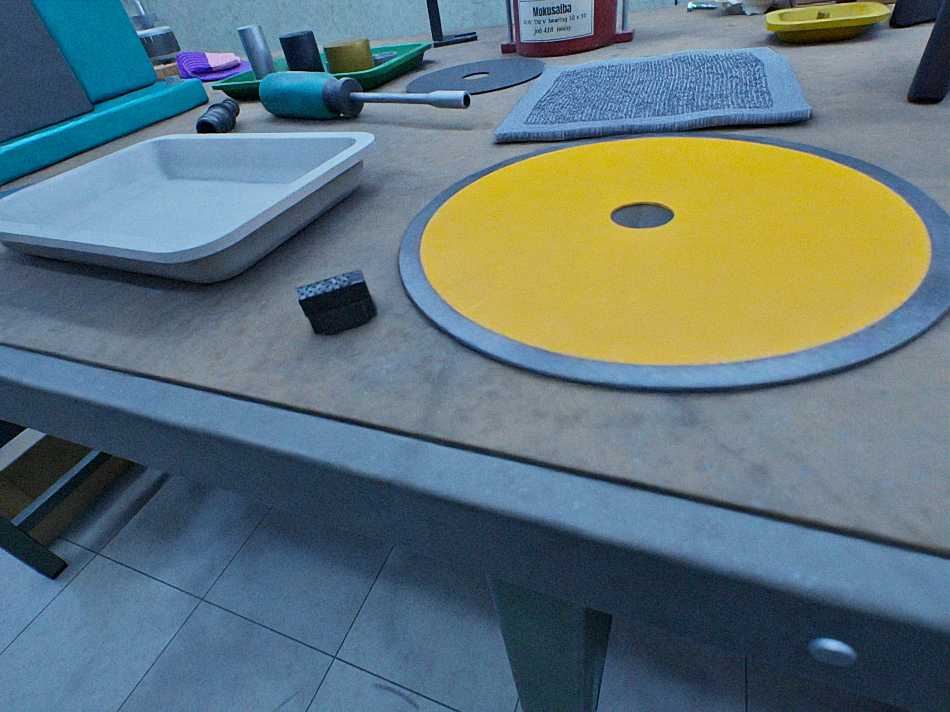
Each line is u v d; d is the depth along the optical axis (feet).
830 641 0.278
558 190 0.673
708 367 0.380
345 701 2.710
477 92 1.168
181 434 0.438
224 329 0.533
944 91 0.720
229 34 2.493
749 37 1.229
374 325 0.499
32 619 3.340
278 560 3.419
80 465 3.653
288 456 0.388
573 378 0.393
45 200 0.818
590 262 0.521
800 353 0.378
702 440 0.338
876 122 0.713
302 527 3.594
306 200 0.674
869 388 0.352
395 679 2.758
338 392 0.429
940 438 0.314
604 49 1.363
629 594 0.329
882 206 0.525
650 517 0.301
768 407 0.352
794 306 0.422
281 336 0.507
